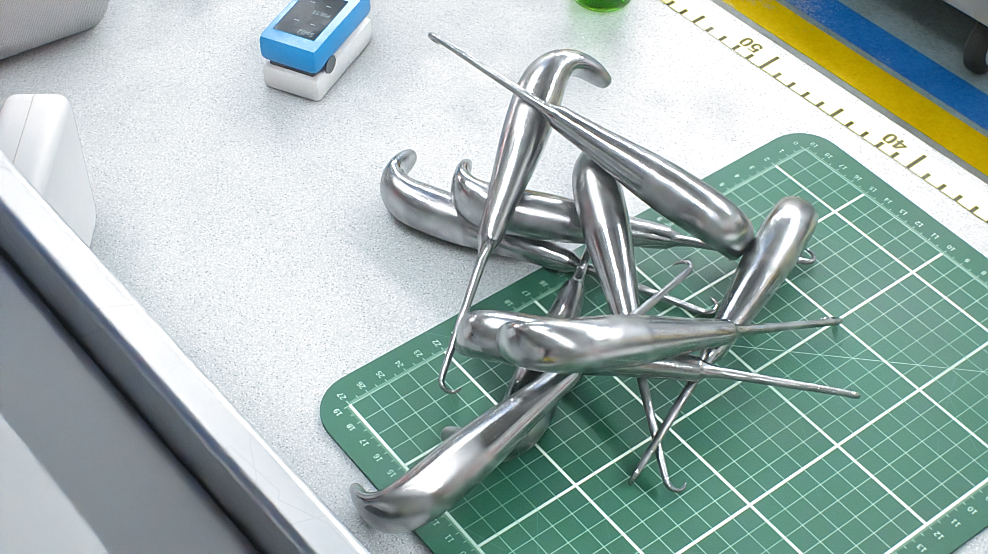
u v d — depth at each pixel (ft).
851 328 2.364
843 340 2.348
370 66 2.794
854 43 7.574
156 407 0.532
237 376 2.313
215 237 2.506
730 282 2.308
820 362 2.319
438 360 2.321
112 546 0.509
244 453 0.501
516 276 2.450
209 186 2.585
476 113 2.709
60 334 0.571
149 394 0.532
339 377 2.312
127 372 0.541
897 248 2.478
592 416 2.251
